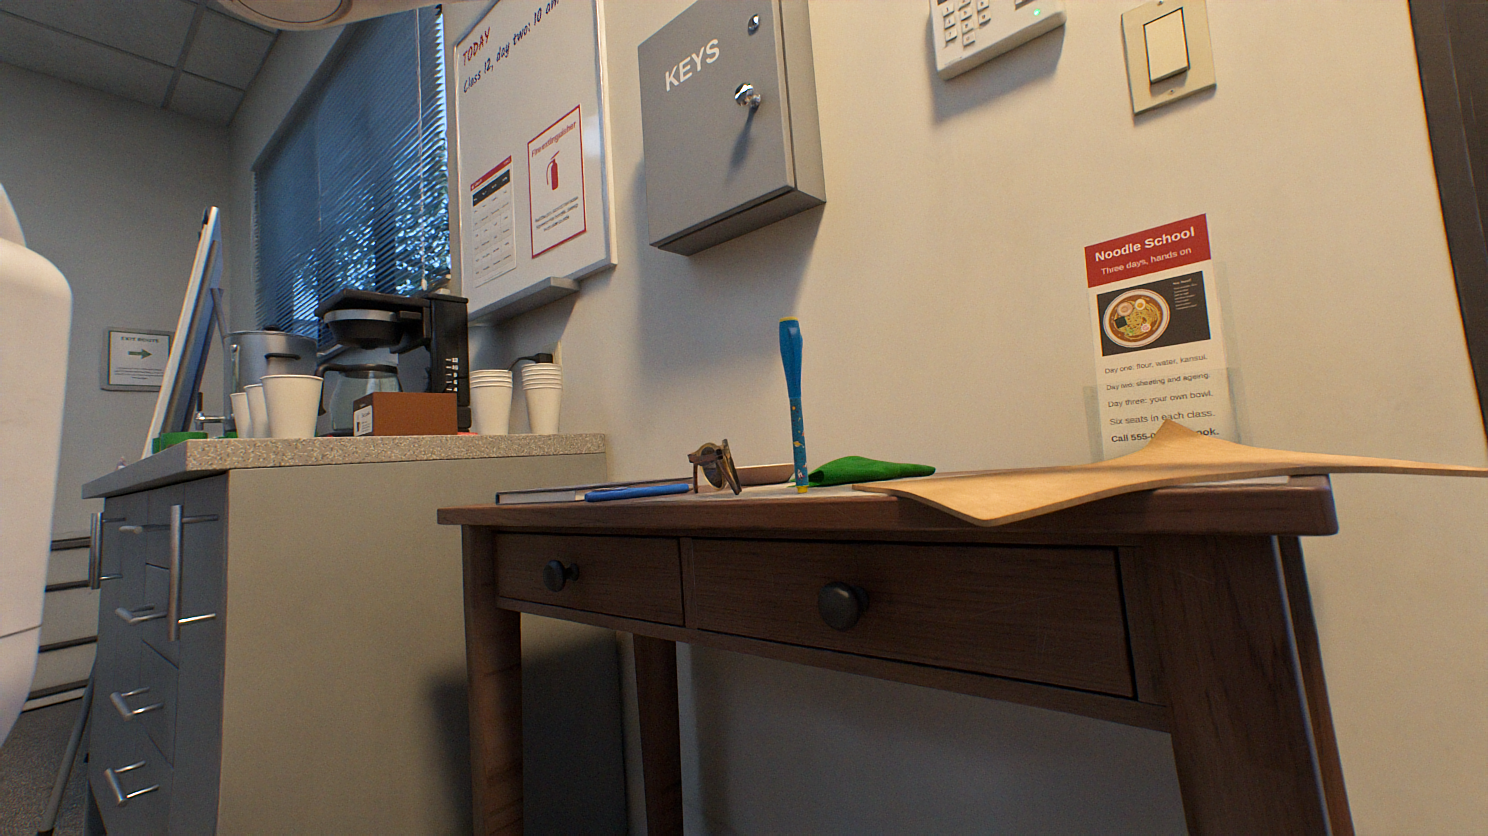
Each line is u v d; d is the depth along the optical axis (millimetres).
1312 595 580
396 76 2001
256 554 833
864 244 900
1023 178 757
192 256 3572
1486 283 518
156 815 1047
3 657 256
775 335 1002
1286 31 605
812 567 495
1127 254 597
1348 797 565
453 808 970
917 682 437
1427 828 536
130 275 3384
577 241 1350
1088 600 366
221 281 3649
